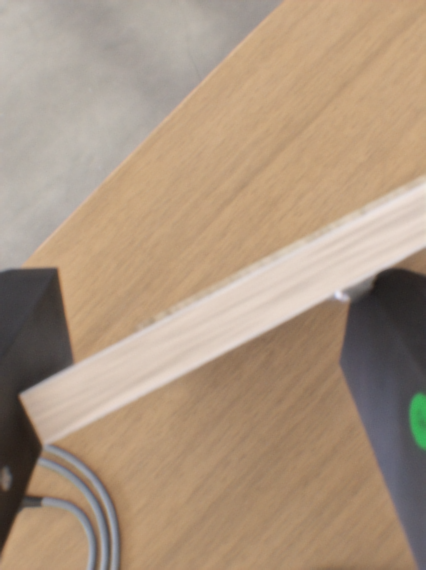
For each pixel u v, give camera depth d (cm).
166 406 22.7
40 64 113.4
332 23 24.1
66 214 110.3
